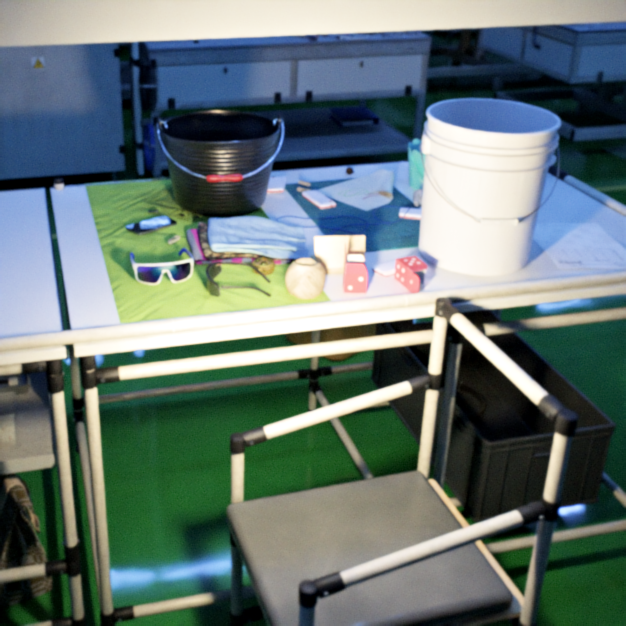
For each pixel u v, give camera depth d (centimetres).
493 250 207.2
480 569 175.9
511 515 157.2
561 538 237.9
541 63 598.7
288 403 333.1
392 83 550.4
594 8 178.3
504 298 199.7
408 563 153.4
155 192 262.8
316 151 557.7
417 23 170.9
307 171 281.2
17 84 510.5
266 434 190.7
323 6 165.2
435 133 204.3
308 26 166.1
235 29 163.2
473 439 243.3
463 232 206.8
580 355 366.0
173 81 517.8
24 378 272.2
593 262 217.0
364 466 272.8
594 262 217.0
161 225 236.7
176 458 302.2
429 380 196.7
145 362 360.1
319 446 308.6
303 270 195.5
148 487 288.2
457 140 198.8
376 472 295.5
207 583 249.9
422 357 318.5
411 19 170.3
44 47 505.4
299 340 369.0
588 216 246.1
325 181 271.2
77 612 208.9
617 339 378.4
